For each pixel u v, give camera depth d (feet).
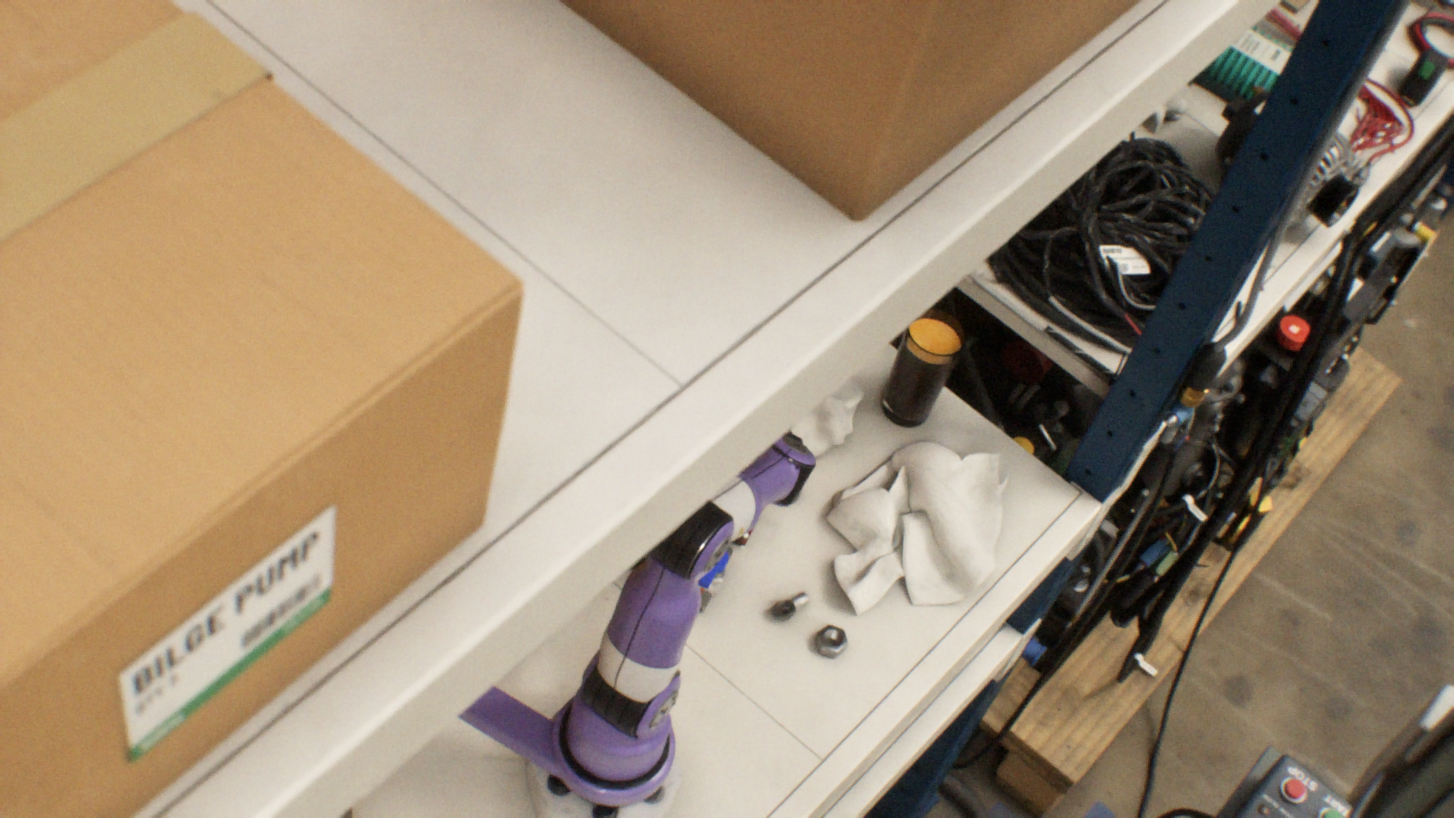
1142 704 10.595
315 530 2.204
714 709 6.561
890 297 3.096
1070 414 9.842
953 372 9.860
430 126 3.097
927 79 2.950
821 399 3.157
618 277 2.981
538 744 6.022
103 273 2.144
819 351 2.980
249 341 2.128
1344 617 11.240
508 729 6.033
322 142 2.329
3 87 2.285
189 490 1.997
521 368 2.839
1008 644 8.166
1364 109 8.864
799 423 7.227
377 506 2.313
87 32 2.367
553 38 3.277
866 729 6.629
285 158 2.302
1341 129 8.733
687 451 2.808
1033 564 7.192
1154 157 7.808
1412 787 4.934
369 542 2.364
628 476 2.761
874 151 3.024
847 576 6.950
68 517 1.947
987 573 6.979
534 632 2.732
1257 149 6.027
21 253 2.138
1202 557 10.696
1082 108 3.439
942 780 9.686
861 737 6.606
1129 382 6.977
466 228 2.981
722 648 6.713
